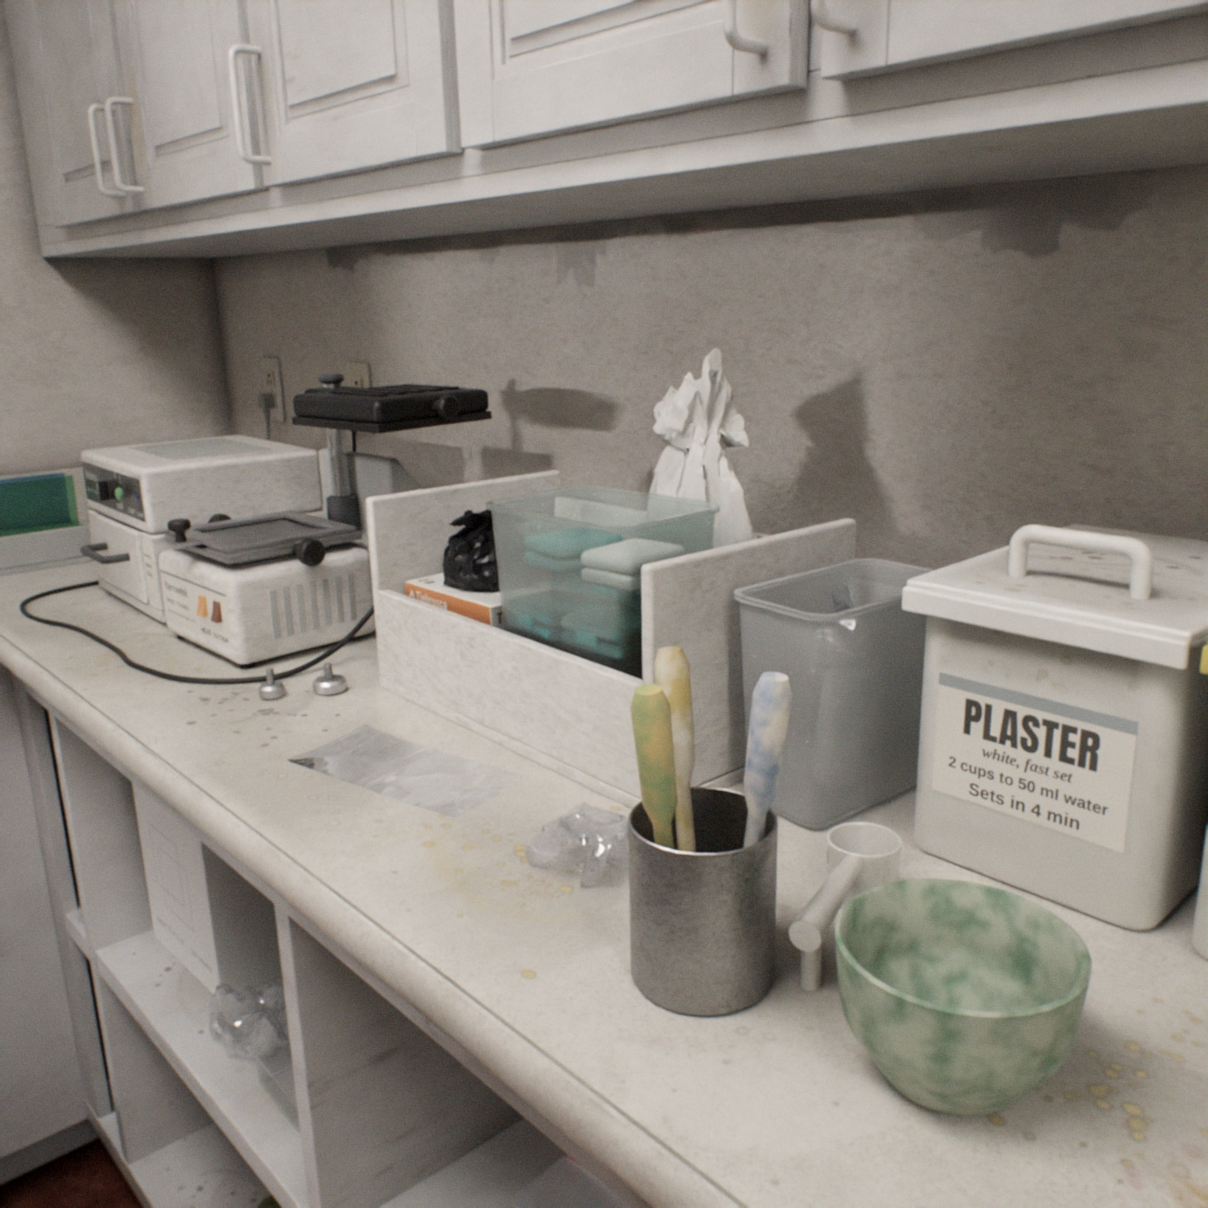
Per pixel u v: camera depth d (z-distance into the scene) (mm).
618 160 851
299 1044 947
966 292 989
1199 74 544
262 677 1164
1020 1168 501
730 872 587
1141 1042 583
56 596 1530
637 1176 525
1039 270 936
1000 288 965
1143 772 653
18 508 1974
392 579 1118
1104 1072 560
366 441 1835
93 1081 1616
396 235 1519
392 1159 1034
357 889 751
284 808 874
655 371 1300
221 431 2213
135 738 1026
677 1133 527
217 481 1375
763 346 1173
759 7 703
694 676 841
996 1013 487
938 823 766
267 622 1203
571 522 1219
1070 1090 549
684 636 825
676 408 980
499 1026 607
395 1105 1024
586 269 1355
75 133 1646
